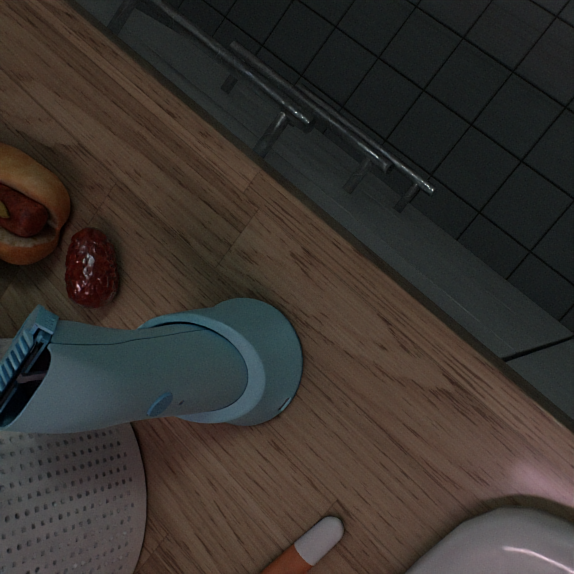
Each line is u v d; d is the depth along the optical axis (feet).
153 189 1.397
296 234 1.273
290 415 1.270
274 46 4.480
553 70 3.818
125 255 1.419
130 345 0.951
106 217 1.440
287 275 1.278
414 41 4.124
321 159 2.487
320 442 1.246
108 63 1.447
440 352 1.167
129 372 0.919
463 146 3.998
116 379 0.897
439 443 1.164
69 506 1.197
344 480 1.227
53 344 0.834
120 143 1.430
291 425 1.269
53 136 1.499
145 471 1.389
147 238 1.399
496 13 3.943
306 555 1.217
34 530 1.127
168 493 1.367
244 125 2.007
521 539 1.041
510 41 3.910
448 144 4.032
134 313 1.407
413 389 1.183
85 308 1.394
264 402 1.205
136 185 1.413
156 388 0.972
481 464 1.137
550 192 3.810
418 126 4.103
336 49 4.314
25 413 0.850
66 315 1.474
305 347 1.261
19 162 1.393
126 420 0.966
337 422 1.234
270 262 1.292
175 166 1.378
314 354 1.254
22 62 1.538
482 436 1.137
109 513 1.280
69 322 0.906
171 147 1.382
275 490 1.278
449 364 1.161
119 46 1.456
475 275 2.474
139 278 1.405
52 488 1.174
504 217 3.901
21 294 1.524
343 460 1.229
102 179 1.446
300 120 1.637
